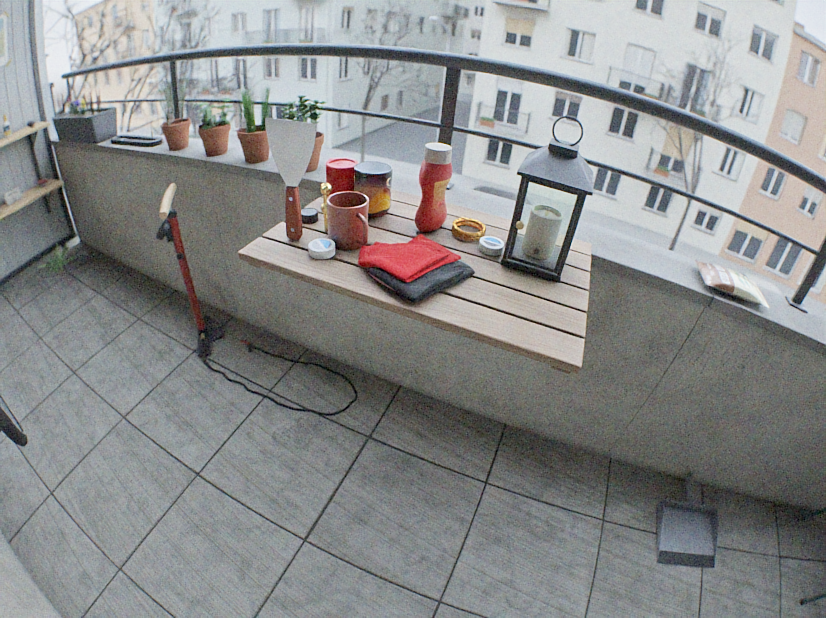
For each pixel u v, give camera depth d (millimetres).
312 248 722
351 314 1354
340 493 1107
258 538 957
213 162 1204
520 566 954
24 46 1176
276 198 1202
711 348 888
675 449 1115
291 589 857
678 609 797
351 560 945
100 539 829
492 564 959
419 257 709
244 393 1358
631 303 929
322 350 1534
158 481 1030
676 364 960
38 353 1324
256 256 720
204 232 1444
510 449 1276
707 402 974
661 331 931
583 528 1046
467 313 640
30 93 1355
